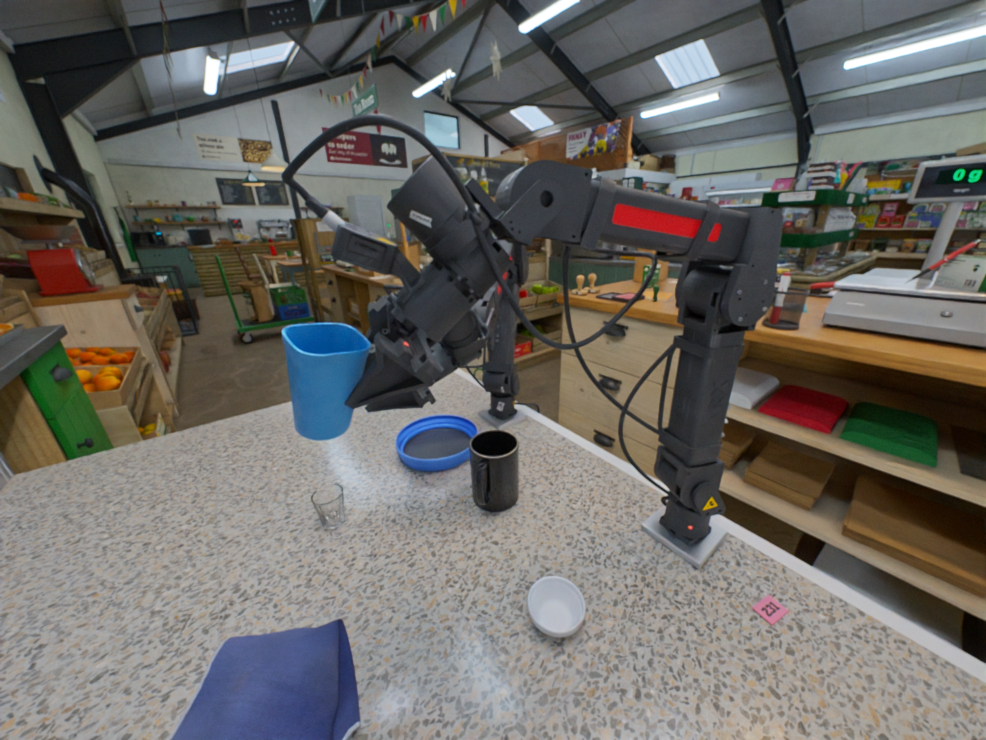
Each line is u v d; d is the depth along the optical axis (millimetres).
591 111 9860
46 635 440
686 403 458
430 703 369
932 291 831
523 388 2752
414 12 7555
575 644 418
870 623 432
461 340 549
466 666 399
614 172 9403
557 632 403
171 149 7554
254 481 700
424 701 371
